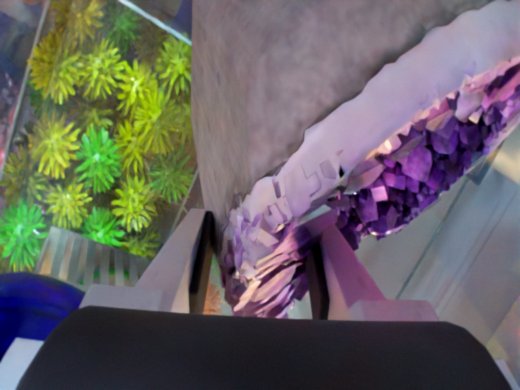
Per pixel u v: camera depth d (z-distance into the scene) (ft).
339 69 0.227
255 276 0.301
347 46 0.227
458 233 1.426
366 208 0.470
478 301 1.293
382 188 0.447
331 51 0.229
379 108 0.221
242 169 0.268
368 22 0.225
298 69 0.235
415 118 0.225
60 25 1.269
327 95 0.228
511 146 1.318
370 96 0.222
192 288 0.291
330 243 0.324
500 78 0.252
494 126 0.387
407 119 0.219
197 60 0.419
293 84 0.236
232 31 0.298
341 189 0.247
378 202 0.472
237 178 0.282
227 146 0.306
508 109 0.336
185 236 0.321
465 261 1.373
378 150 0.235
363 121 0.223
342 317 0.248
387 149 0.236
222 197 0.334
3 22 2.607
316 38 0.232
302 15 0.238
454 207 1.467
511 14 0.233
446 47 0.220
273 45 0.243
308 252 0.359
